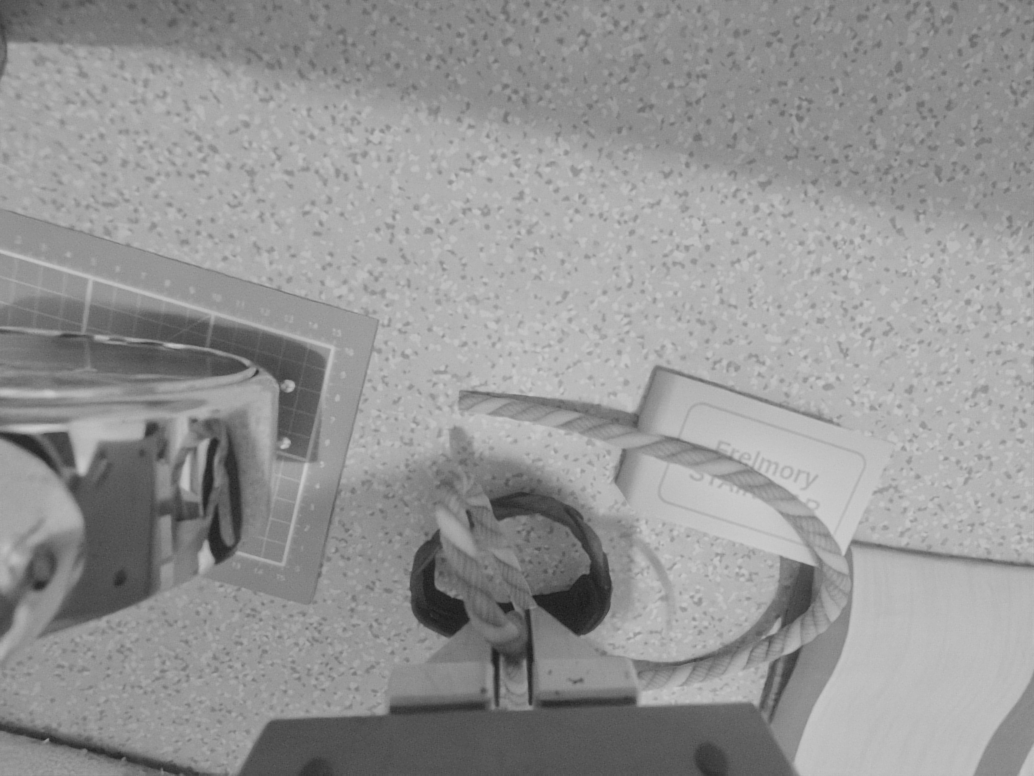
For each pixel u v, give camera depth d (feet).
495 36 0.531
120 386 0.297
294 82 0.540
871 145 0.547
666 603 0.639
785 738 0.641
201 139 0.550
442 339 0.585
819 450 0.511
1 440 0.223
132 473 0.290
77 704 0.669
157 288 0.569
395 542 0.628
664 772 0.278
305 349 0.580
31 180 0.559
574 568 0.632
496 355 0.588
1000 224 0.560
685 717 0.313
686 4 0.525
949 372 0.588
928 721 0.636
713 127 0.545
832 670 0.602
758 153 0.549
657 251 0.567
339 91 0.541
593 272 0.571
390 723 0.313
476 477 0.613
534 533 0.625
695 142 0.548
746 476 0.475
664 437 0.510
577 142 0.548
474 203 0.560
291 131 0.548
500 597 0.639
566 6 0.526
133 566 0.302
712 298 0.575
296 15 0.529
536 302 0.577
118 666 0.659
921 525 0.619
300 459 0.602
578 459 0.608
